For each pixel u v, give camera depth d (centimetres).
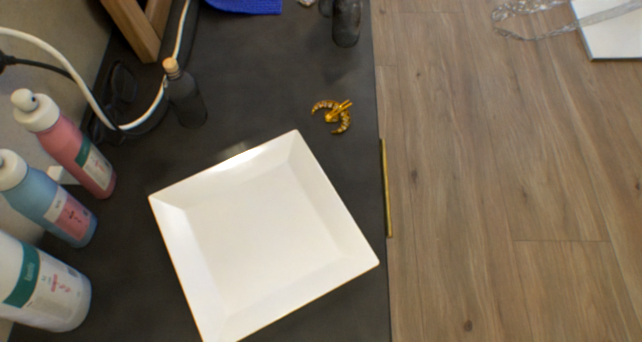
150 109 54.9
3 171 34.7
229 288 43.9
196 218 47.8
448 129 152.1
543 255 129.4
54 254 47.0
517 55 168.1
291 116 55.1
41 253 37.4
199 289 43.4
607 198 137.9
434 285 125.9
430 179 142.8
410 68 166.0
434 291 125.1
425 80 163.0
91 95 42.8
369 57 59.7
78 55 58.6
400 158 146.9
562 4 177.7
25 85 48.2
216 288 44.0
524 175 142.6
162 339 42.5
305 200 48.6
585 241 131.2
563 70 163.9
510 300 123.3
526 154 146.5
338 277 43.4
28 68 48.7
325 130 54.0
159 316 43.5
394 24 177.7
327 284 43.0
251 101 56.5
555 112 154.6
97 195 48.8
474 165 144.9
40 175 38.7
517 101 157.3
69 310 40.4
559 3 181.5
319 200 48.1
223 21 63.8
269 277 44.4
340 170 51.2
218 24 63.5
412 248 131.5
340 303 43.8
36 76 50.1
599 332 118.5
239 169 50.0
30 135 49.1
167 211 47.6
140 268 46.0
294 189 49.2
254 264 45.1
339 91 56.9
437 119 154.3
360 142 53.0
